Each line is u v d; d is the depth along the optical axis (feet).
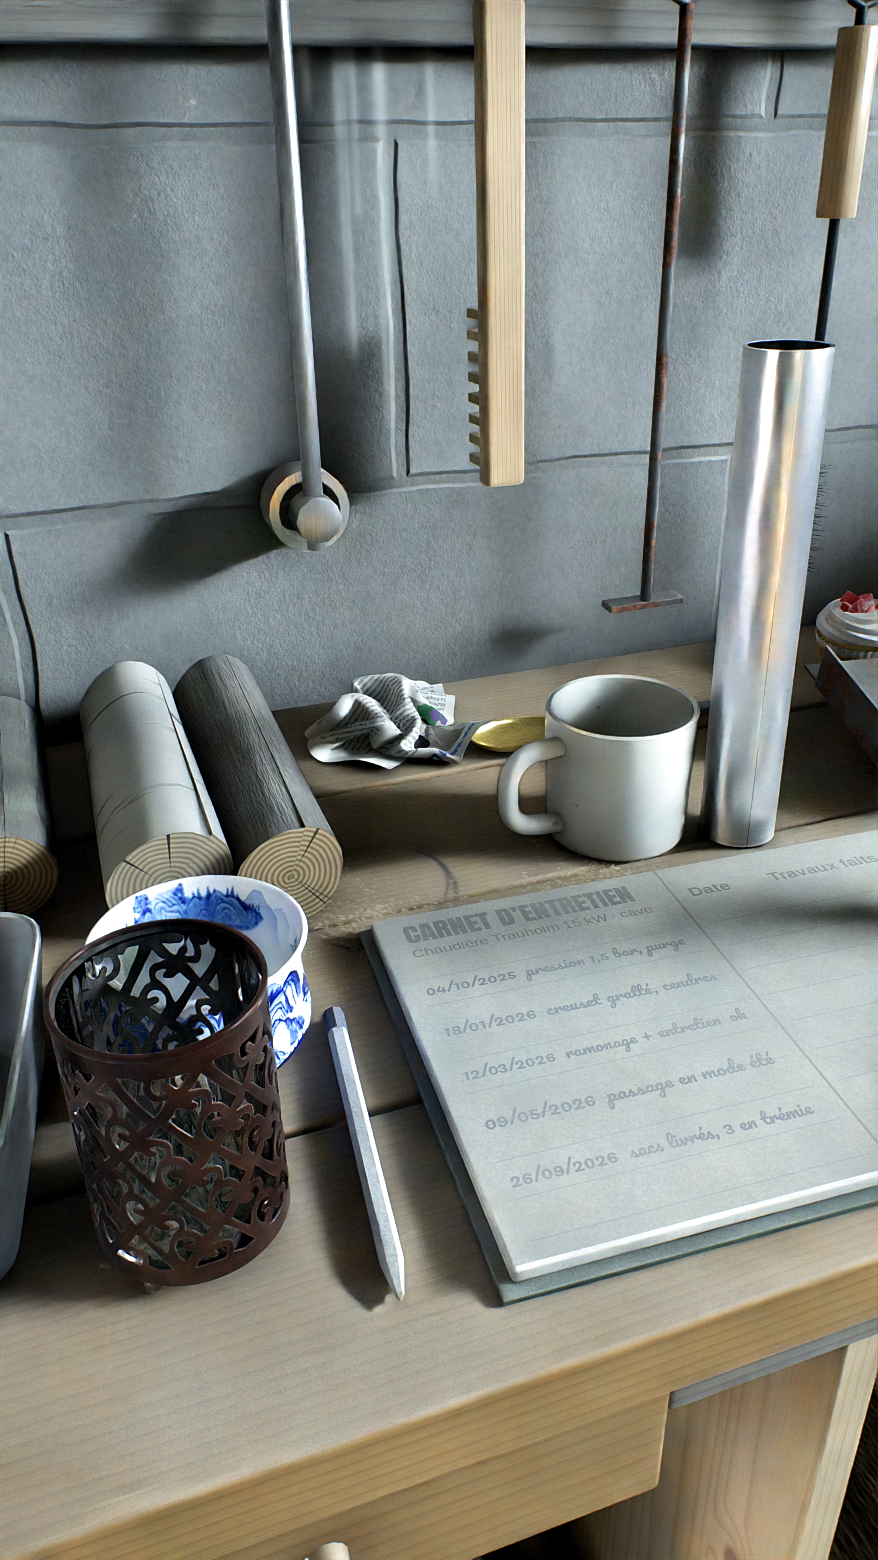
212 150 2.083
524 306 2.399
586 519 2.671
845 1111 1.442
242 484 2.371
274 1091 1.245
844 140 2.280
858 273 2.619
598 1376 1.215
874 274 2.633
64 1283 1.283
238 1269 1.296
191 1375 1.185
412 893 1.939
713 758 1.990
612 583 2.771
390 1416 1.144
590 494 2.645
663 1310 1.242
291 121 1.953
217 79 2.036
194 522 2.373
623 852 1.988
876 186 2.539
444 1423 1.161
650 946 1.739
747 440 1.736
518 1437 1.217
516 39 1.981
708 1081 1.491
